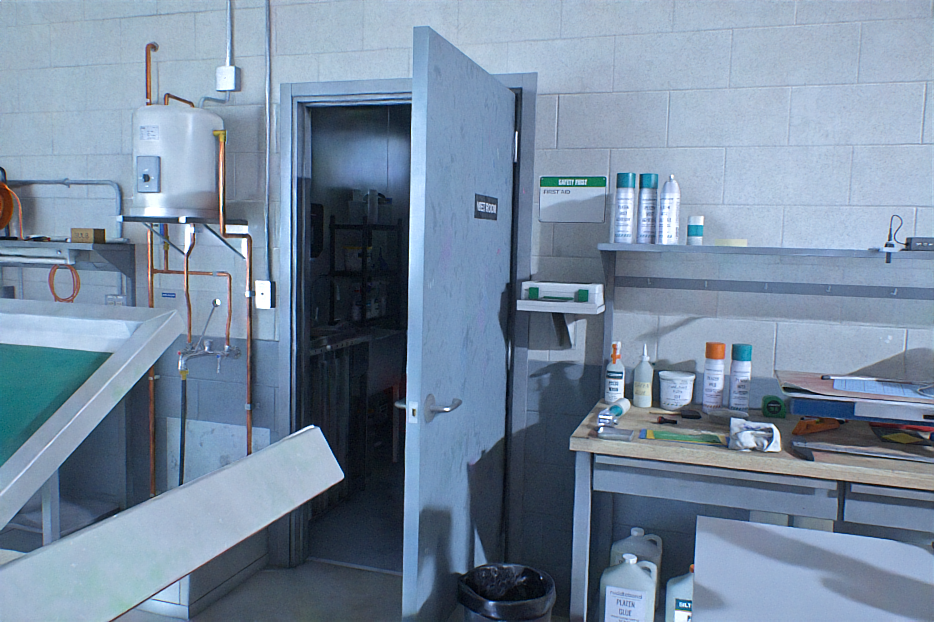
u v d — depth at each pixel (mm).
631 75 2798
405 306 6523
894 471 2030
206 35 3347
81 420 1026
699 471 2190
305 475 448
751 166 2695
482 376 2693
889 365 2607
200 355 3334
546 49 2888
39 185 3704
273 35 3245
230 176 3365
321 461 468
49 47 3621
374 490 4498
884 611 1369
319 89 3182
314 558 3527
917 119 2524
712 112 2721
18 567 277
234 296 3407
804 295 2673
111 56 3514
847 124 2590
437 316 2206
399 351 4903
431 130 2081
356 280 5620
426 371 2142
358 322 5206
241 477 401
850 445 2280
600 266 2888
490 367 2789
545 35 2885
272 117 3277
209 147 3066
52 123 3650
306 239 3344
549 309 2737
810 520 2515
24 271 3776
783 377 2402
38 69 3651
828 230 2633
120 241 3481
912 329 2577
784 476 2122
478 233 2556
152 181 2976
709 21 2701
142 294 3563
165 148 2976
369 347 4479
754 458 2138
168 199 2995
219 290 3429
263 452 426
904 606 1390
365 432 4462
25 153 3716
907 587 1469
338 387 4108
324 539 3754
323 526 3921
